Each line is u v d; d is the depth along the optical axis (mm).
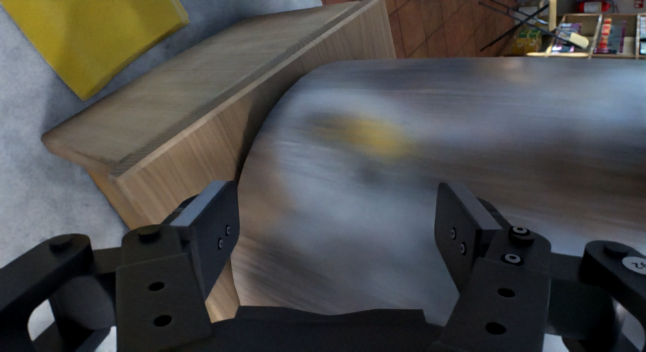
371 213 194
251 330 57
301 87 276
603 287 71
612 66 184
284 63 284
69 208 358
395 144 201
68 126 321
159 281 59
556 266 80
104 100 354
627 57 3411
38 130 327
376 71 259
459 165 177
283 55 297
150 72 389
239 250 254
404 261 179
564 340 83
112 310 81
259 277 245
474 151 177
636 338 122
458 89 207
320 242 210
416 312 63
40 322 346
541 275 60
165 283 59
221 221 113
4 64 297
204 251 98
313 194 218
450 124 191
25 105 315
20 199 322
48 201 342
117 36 365
